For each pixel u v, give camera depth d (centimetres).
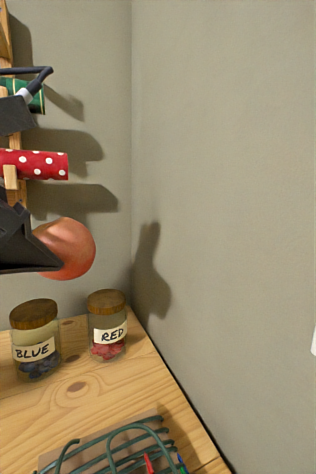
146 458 23.0
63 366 38.7
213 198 25.7
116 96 48.3
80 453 24.4
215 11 23.4
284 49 16.8
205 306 28.6
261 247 20.0
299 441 17.8
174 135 33.1
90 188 50.2
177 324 36.3
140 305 53.6
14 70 19.2
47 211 47.6
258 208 20.0
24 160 35.6
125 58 47.5
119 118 49.5
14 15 38.9
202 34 25.6
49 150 45.4
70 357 40.8
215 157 24.9
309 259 16.2
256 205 20.2
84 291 54.7
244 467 23.9
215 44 23.7
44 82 42.6
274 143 18.1
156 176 40.0
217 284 26.1
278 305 18.8
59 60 42.9
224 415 26.5
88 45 44.3
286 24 16.6
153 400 32.7
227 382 25.6
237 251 22.7
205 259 27.9
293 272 17.4
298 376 17.5
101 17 44.1
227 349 25.2
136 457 23.4
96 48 44.9
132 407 31.6
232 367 24.6
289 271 17.7
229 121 22.6
